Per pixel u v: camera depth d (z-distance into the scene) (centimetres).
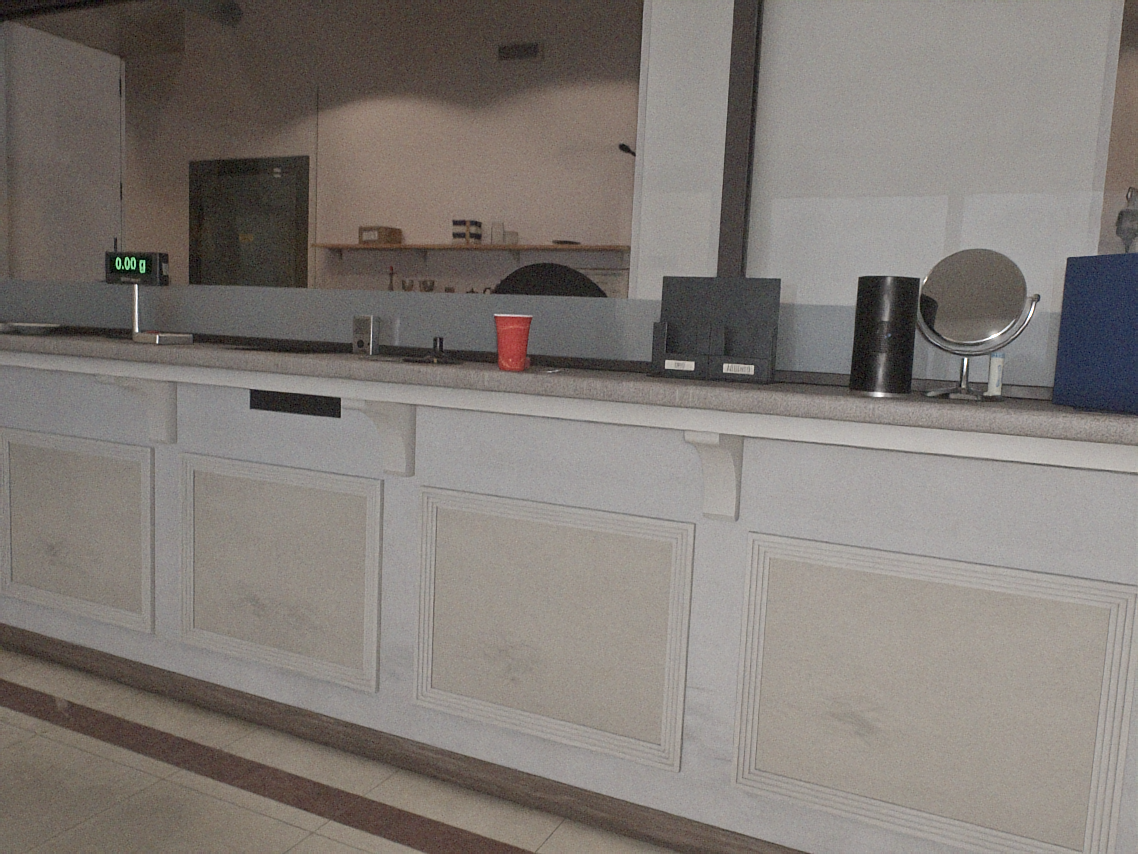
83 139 300.6
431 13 543.6
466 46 535.1
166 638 248.3
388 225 568.9
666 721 185.2
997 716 158.7
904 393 147.6
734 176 178.2
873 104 175.3
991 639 158.2
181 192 642.8
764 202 185.7
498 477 198.8
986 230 168.5
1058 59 161.4
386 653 215.9
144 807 193.3
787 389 155.1
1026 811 157.9
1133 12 392.8
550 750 198.5
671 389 154.9
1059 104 161.9
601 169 504.5
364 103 569.5
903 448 142.2
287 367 191.2
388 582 214.0
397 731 216.3
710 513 174.4
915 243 174.0
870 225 177.2
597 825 193.5
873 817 168.1
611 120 499.7
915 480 161.7
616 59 495.7
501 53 519.2
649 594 185.3
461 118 540.3
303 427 221.5
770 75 183.2
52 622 268.8
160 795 198.3
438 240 553.9
